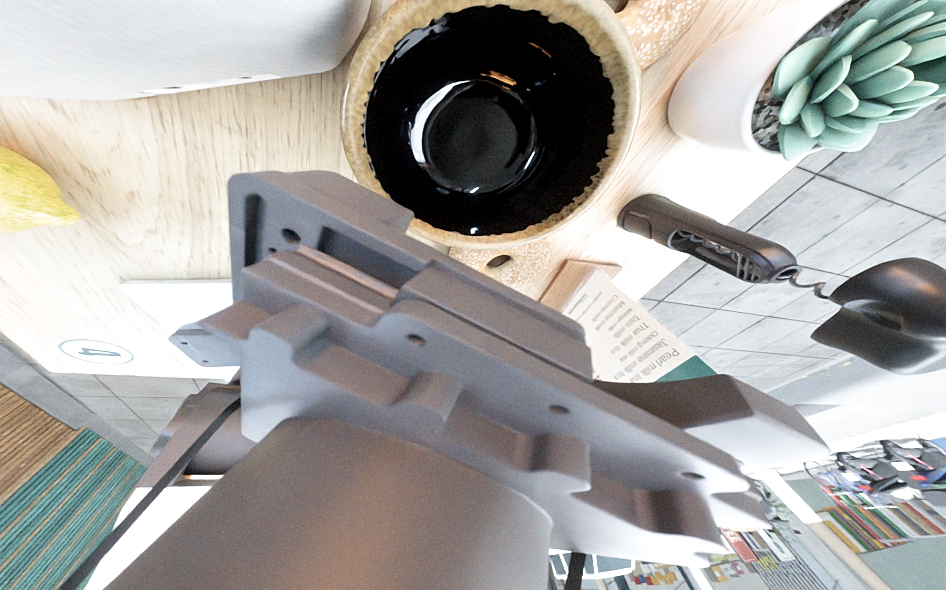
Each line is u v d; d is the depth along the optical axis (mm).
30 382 1287
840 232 1197
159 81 122
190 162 175
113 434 1814
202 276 238
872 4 100
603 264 268
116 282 233
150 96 150
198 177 182
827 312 1667
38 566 1527
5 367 1185
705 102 145
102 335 277
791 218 1111
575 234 246
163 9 74
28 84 105
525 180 182
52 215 157
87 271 223
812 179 991
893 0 100
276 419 53
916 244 1302
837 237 1217
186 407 184
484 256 221
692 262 1237
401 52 99
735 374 2219
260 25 87
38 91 113
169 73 113
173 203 192
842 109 115
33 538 1465
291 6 81
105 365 311
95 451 1710
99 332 273
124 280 233
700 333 1695
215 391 193
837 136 132
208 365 296
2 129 154
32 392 1304
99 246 209
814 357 2138
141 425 1822
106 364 310
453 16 90
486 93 152
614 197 223
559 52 109
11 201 143
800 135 134
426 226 138
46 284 228
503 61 134
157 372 330
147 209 193
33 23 73
